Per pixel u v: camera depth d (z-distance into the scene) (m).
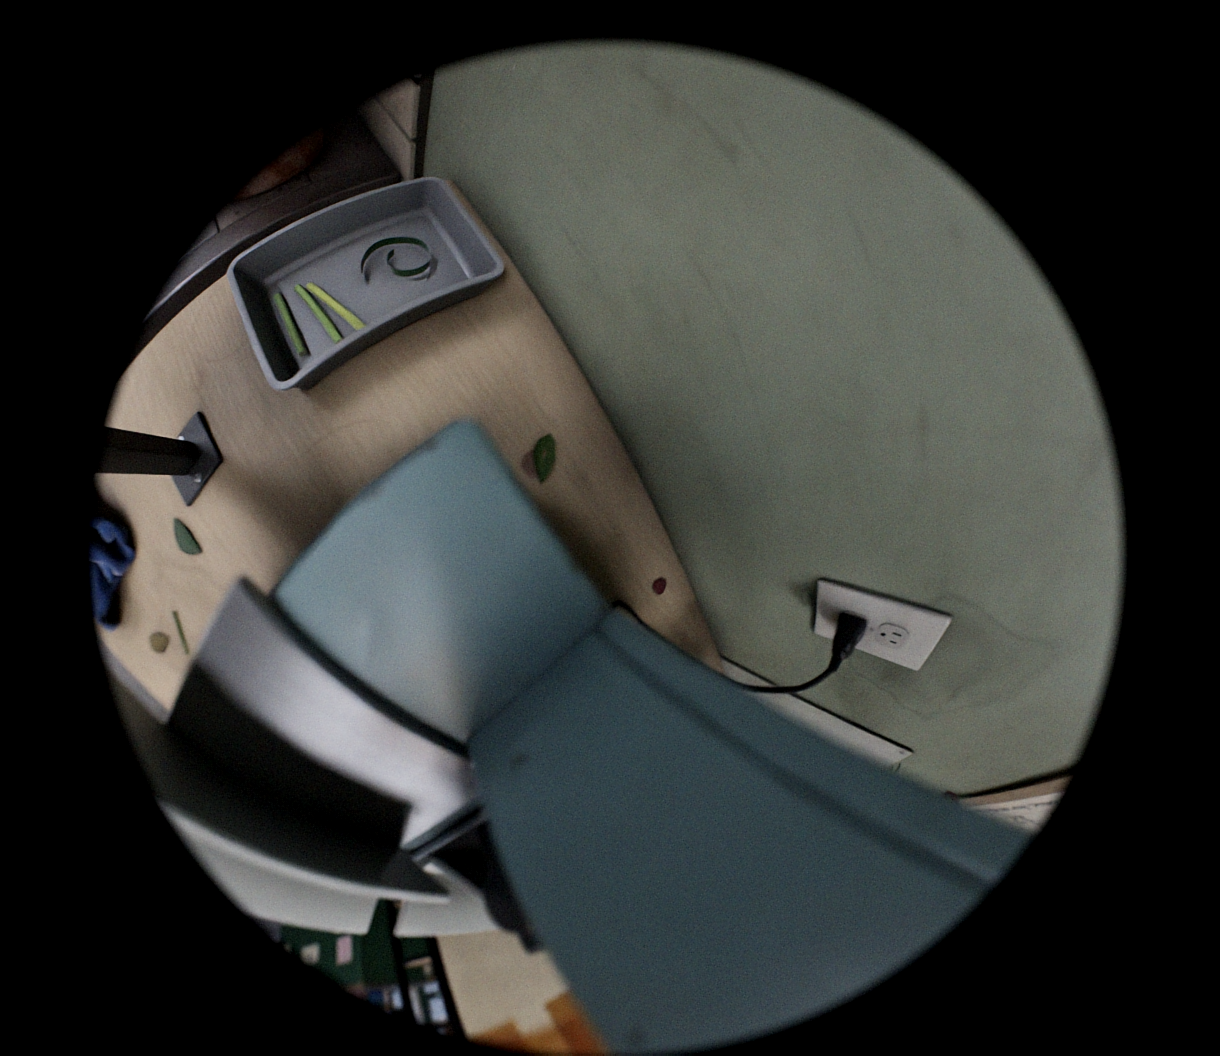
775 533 0.207
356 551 0.064
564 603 0.108
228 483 0.082
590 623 0.117
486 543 0.087
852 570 0.160
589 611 0.116
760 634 0.329
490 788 0.069
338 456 0.143
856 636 0.161
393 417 0.162
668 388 0.189
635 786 0.055
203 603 0.070
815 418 0.121
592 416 0.256
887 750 0.205
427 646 0.081
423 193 0.075
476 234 0.115
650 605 0.352
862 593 0.157
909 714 0.157
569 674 0.101
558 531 0.263
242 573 0.100
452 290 0.127
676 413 0.202
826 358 0.092
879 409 0.086
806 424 0.128
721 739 0.056
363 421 0.148
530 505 0.095
